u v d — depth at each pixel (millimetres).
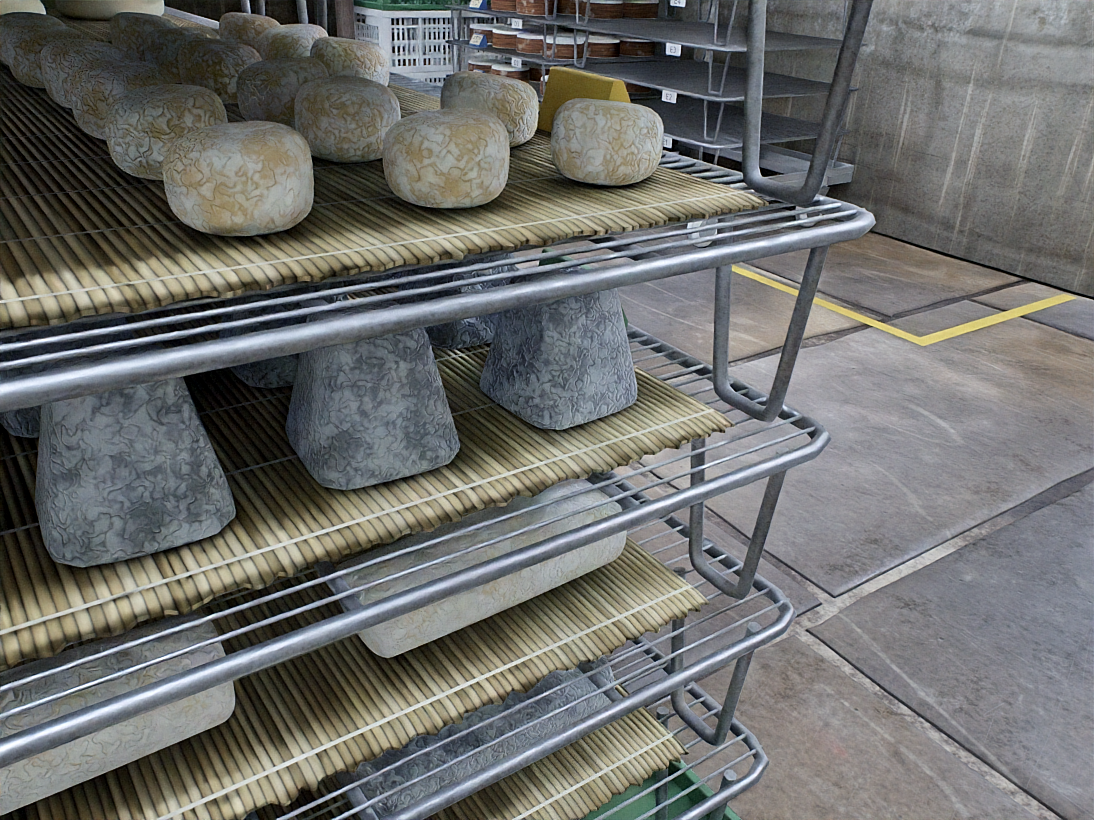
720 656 469
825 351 1783
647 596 501
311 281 304
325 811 499
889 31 2397
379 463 381
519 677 443
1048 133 2130
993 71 2204
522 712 513
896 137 2449
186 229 331
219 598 486
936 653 1025
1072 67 2061
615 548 499
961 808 841
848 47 372
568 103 404
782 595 514
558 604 492
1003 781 879
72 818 365
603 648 464
